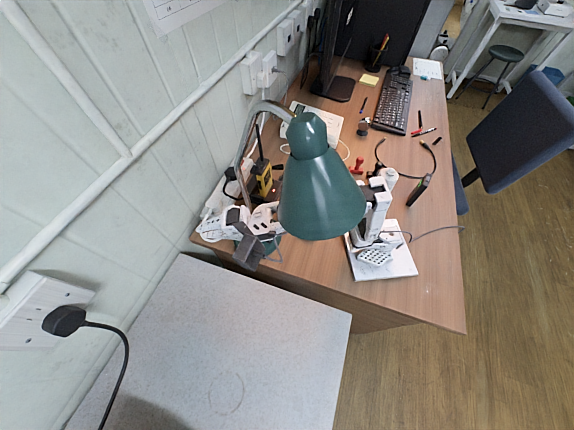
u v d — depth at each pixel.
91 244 0.346
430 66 1.141
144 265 0.471
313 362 0.433
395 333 1.134
